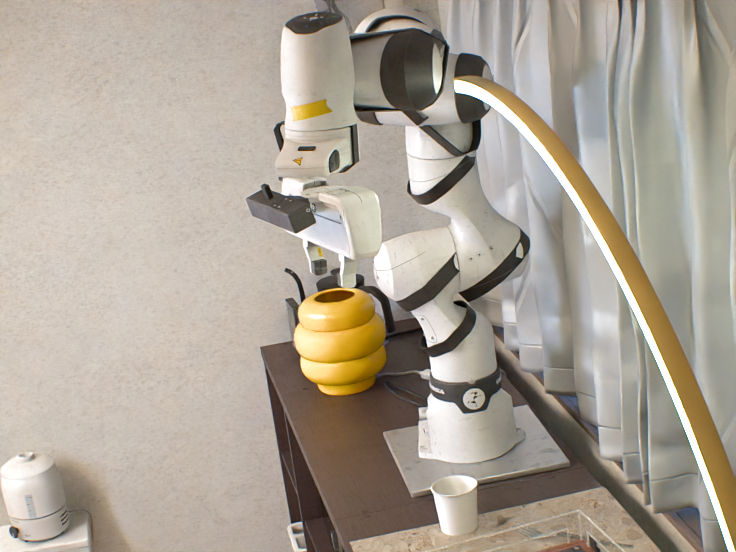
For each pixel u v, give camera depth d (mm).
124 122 2966
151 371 3123
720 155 1785
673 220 1976
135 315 3082
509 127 2587
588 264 2236
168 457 3184
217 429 3190
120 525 3205
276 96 3016
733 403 1891
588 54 2133
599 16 2115
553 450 2421
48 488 2997
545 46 2404
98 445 3144
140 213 3025
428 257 2325
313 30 1678
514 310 2821
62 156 2959
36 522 2999
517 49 2432
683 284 2005
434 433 2441
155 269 3064
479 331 2375
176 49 2947
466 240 2326
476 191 2304
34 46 2885
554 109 2326
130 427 3148
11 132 2923
